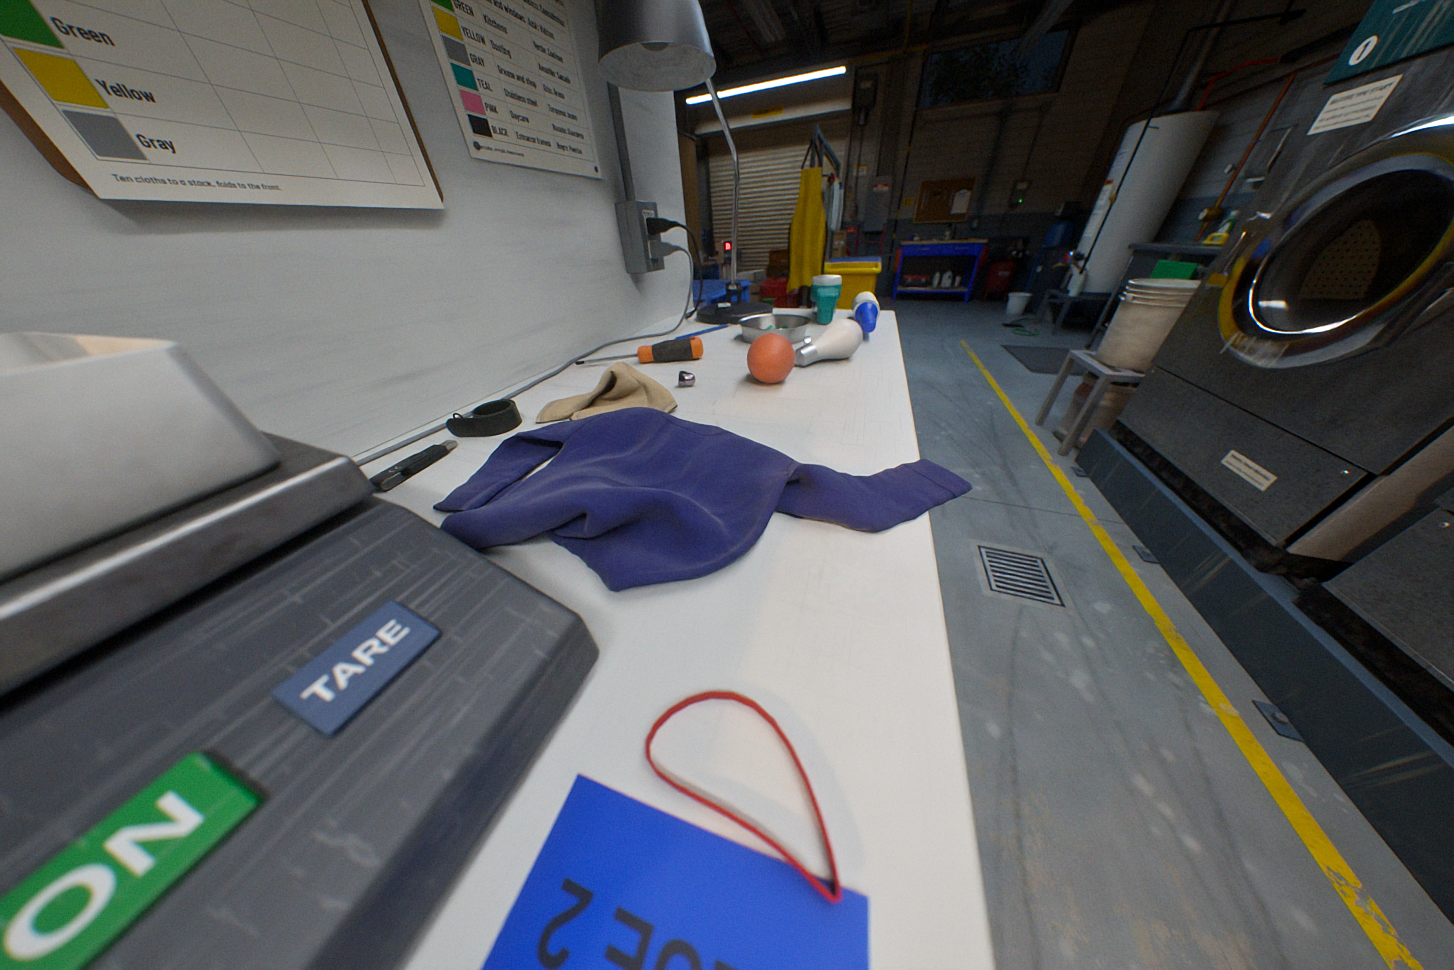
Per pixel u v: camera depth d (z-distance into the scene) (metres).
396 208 0.326
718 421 0.349
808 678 0.143
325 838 0.076
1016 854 0.649
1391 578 0.684
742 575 0.190
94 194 0.193
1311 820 0.652
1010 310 4.637
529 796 0.115
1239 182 2.560
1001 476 1.664
